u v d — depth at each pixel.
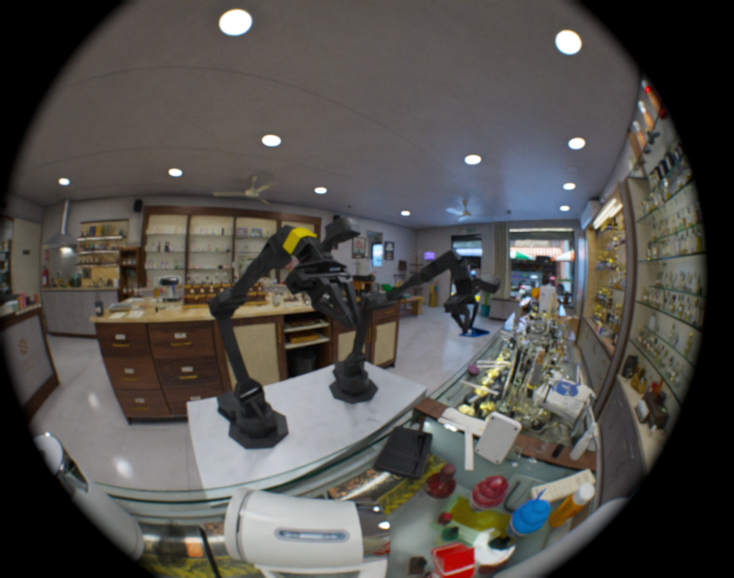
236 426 0.484
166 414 0.874
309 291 0.330
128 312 0.866
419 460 0.284
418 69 0.812
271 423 0.495
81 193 1.092
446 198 3.362
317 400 0.714
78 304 1.203
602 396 0.577
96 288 1.496
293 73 0.876
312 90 1.071
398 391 0.782
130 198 2.064
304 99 1.165
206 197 3.053
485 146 1.537
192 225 2.943
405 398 0.727
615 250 1.037
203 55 0.498
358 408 0.673
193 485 0.499
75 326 1.110
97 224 1.623
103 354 0.604
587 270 1.783
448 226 5.767
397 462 0.285
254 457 0.383
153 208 2.250
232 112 1.159
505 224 3.906
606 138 0.479
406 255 6.503
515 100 0.791
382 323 2.134
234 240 3.257
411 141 1.739
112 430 0.468
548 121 0.809
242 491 0.136
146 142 1.071
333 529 0.104
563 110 0.598
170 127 1.045
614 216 0.952
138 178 1.662
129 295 2.207
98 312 0.619
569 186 1.599
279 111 1.276
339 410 0.658
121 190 1.747
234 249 3.270
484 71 0.659
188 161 1.744
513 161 1.634
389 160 2.206
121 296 1.920
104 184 1.319
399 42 0.614
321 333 1.900
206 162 1.892
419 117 1.338
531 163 1.528
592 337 1.283
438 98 1.058
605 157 0.679
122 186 1.650
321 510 0.132
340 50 0.707
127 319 0.763
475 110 1.075
